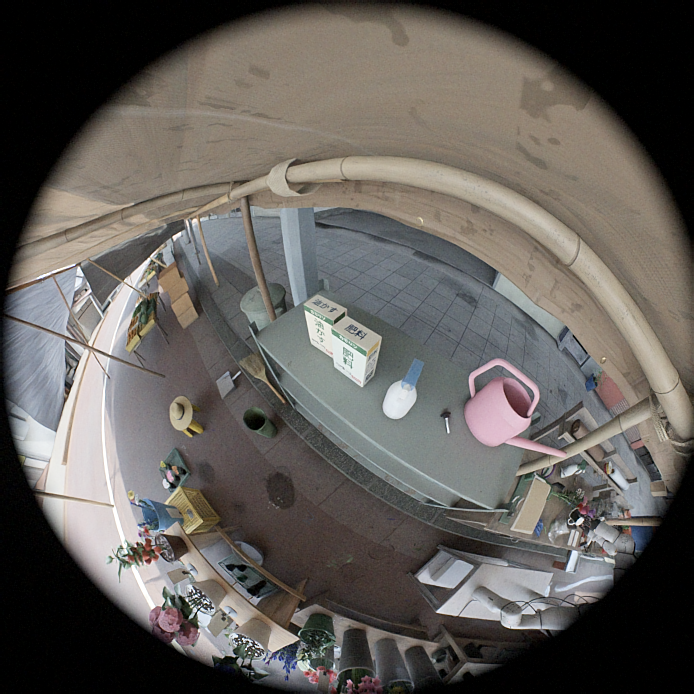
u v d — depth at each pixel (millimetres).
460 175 126
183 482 865
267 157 223
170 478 752
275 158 240
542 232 98
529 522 267
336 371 659
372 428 540
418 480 710
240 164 217
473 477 415
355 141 158
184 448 1136
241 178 444
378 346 523
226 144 92
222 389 1632
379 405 587
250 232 811
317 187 360
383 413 570
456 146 87
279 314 1583
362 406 584
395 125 85
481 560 407
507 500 441
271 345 717
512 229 221
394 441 514
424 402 593
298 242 820
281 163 269
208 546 440
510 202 106
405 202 347
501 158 61
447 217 316
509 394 479
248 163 229
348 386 625
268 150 174
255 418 1333
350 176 222
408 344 742
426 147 122
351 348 518
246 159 196
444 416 542
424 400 598
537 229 102
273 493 1091
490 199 124
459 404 585
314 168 231
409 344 742
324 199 474
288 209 704
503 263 291
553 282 208
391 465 766
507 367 394
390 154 191
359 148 187
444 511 894
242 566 415
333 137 144
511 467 404
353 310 851
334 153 223
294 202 552
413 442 511
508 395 484
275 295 1498
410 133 95
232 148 115
